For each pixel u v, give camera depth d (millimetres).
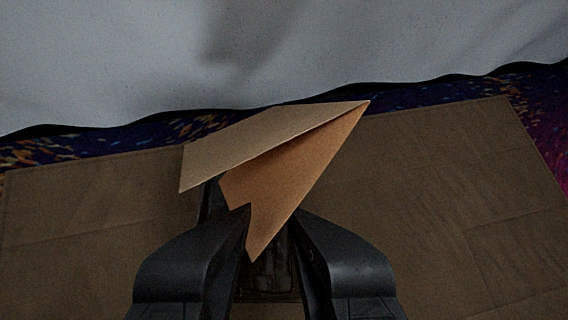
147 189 361
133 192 358
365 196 387
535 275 368
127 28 256
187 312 62
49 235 329
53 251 323
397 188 397
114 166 368
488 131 452
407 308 337
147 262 67
